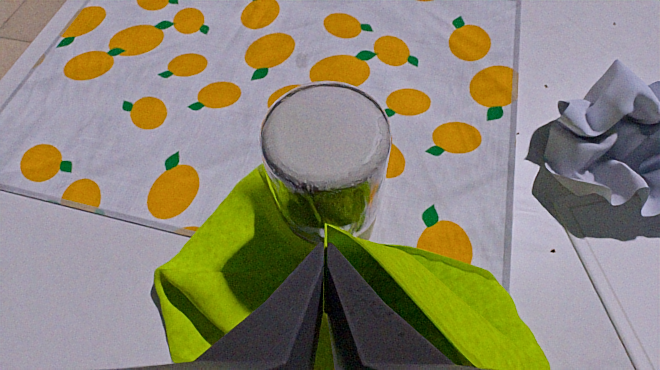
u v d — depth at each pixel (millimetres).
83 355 232
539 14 349
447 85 314
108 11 377
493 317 225
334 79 322
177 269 246
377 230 259
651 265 240
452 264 237
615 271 239
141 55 346
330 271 103
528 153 282
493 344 181
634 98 241
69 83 335
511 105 301
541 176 273
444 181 273
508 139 287
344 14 359
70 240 267
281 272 236
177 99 320
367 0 366
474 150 284
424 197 268
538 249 249
